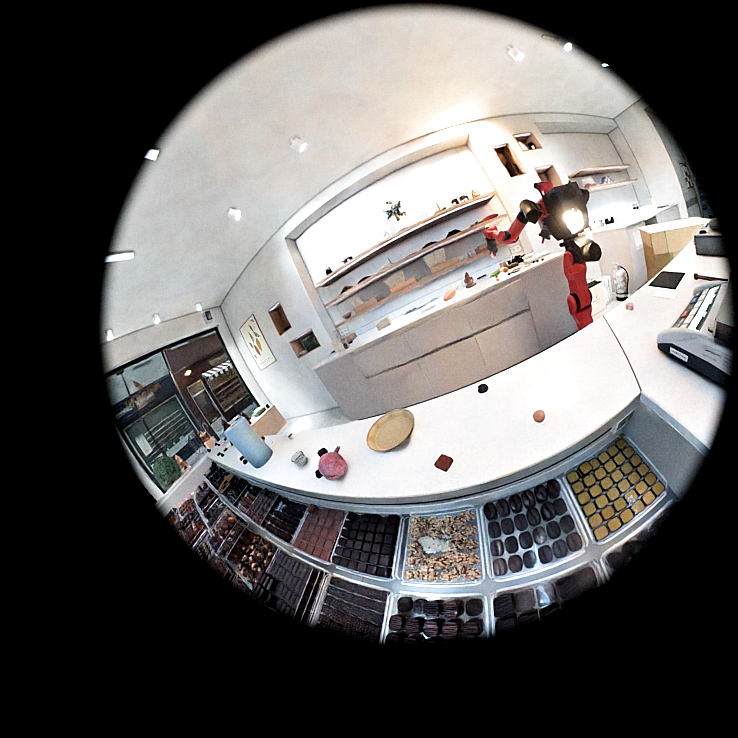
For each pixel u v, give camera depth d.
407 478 0.275
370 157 1.637
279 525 0.243
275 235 2.016
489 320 1.519
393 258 2.250
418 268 2.262
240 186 0.911
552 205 0.744
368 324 2.509
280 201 1.516
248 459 0.397
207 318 2.043
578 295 0.947
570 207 0.658
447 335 1.587
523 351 1.570
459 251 2.160
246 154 0.666
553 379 0.325
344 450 0.419
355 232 2.184
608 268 1.615
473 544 0.169
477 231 2.034
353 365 1.753
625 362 0.218
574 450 0.184
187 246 0.867
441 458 0.284
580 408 0.224
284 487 0.319
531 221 0.859
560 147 1.548
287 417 3.020
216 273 1.668
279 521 0.263
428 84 0.756
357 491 0.272
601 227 1.668
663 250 0.610
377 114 1.006
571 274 0.914
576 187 0.599
